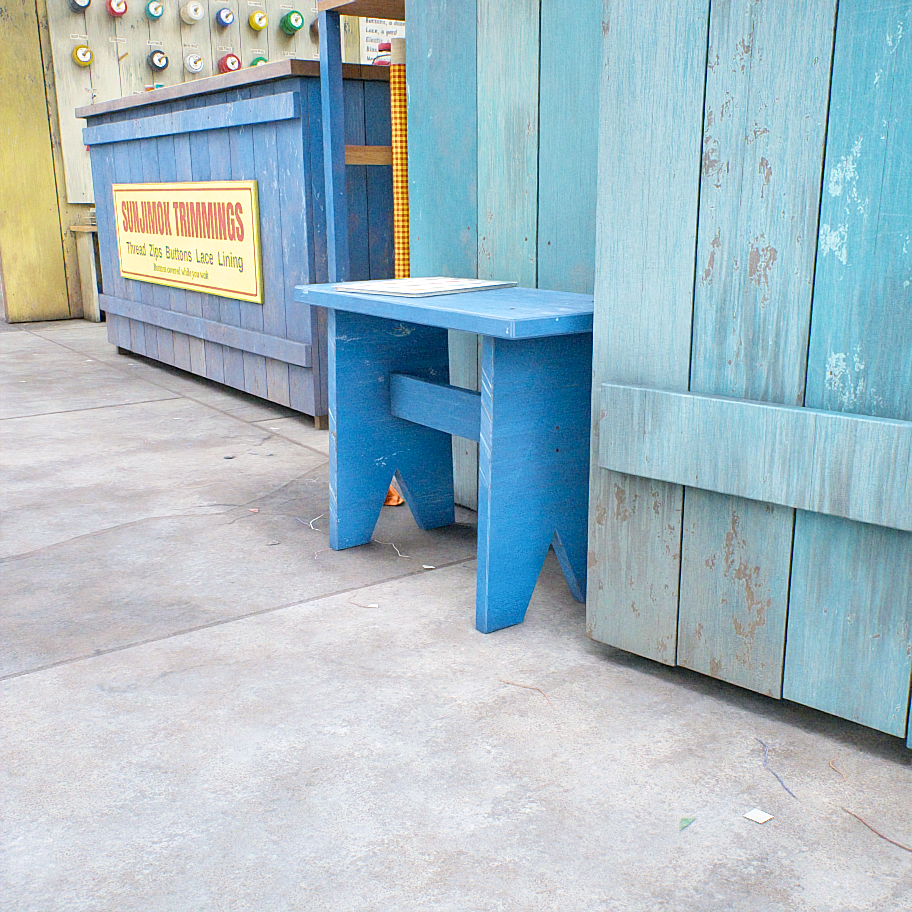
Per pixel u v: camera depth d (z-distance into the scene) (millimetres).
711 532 1122
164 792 999
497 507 1313
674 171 1071
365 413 1643
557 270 1554
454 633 1349
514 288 1540
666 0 1042
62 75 4523
